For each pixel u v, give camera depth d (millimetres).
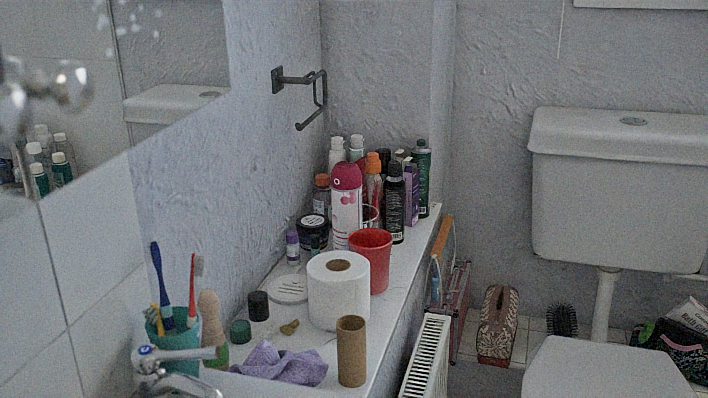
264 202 1204
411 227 1429
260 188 1178
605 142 1384
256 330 1094
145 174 824
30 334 650
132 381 833
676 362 1536
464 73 1607
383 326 1097
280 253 1309
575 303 1776
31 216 636
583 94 1549
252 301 1100
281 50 1208
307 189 1427
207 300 922
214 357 737
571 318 1719
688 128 1398
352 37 1388
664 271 1499
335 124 1480
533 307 1817
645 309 1725
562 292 1774
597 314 1644
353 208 1189
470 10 1543
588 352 1474
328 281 1043
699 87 1473
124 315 802
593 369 1420
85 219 713
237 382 853
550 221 1513
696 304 1563
